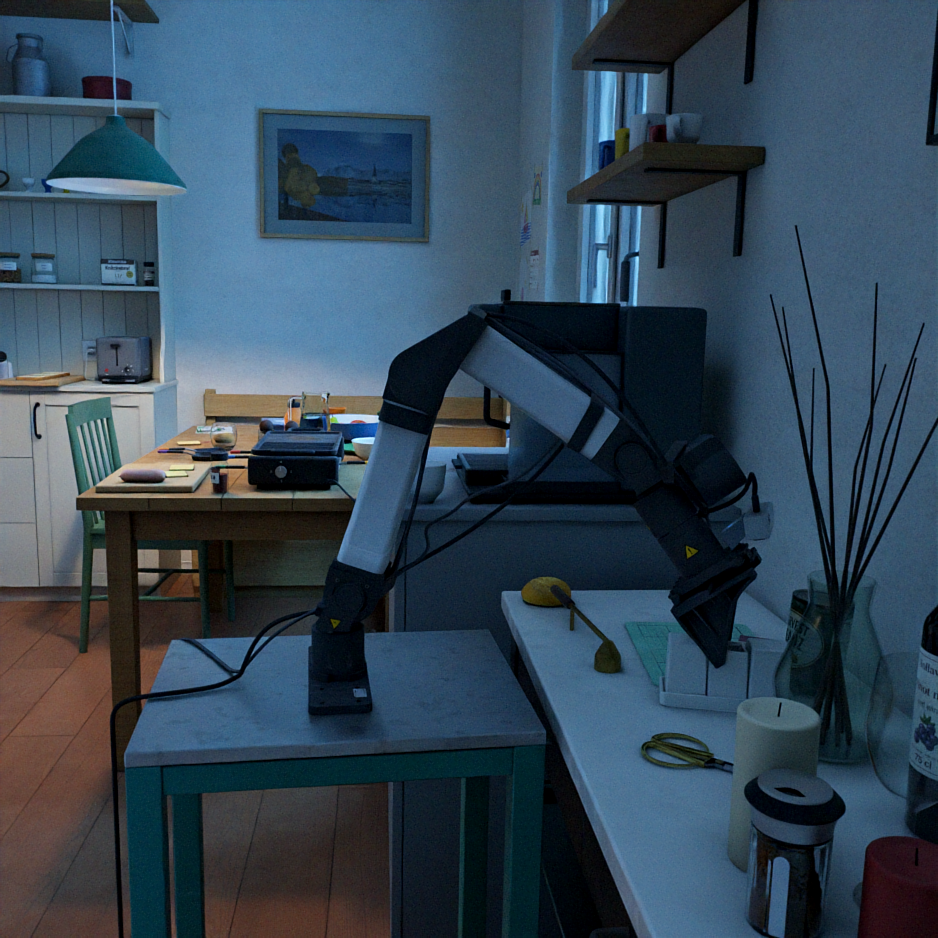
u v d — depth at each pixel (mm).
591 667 1215
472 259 4355
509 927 1056
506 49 4222
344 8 4131
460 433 4427
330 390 4389
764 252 1554
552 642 1305
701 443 1072
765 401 1546
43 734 2762
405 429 1072
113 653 2494
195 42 4095
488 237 4346
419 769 1009
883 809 877
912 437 1120
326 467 2524
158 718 1034
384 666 1200
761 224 1567
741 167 1587
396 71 4193
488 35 4206
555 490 1631
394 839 1687
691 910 721
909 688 1123
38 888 2033
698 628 1077
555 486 1630
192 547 3365
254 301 4292
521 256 4216
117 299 4217
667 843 812
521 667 1467
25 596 3990
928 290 1089
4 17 4008
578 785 947
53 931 1895
